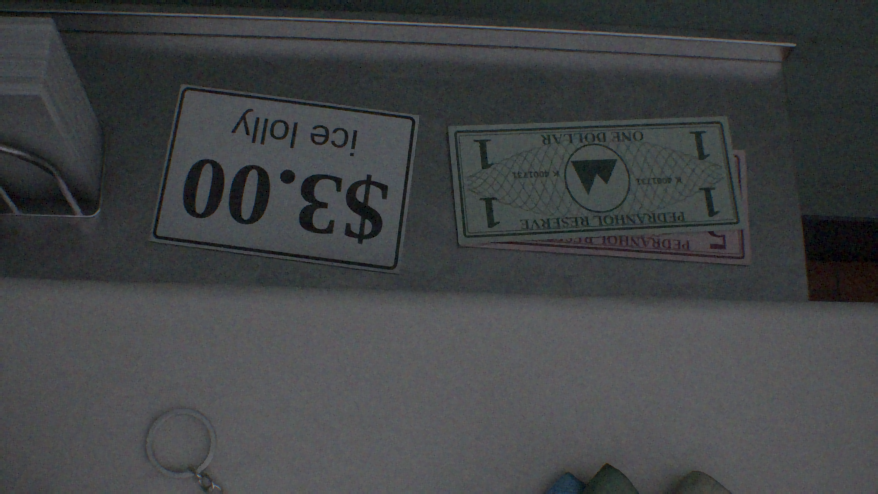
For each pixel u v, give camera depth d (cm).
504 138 61.1
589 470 49.2
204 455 48.1
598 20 93.7
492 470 48.9
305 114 60.8
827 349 51.8
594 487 46.2
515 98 62.2
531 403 49.9
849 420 50.8
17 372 48.6
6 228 57.7
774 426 50.4
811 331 52.0
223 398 49.0
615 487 46.2
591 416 50.0
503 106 62.0
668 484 49.2
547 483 48.9
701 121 62.3
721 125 62.3
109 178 59.0
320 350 50.0
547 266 59.3
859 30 94.4
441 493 48.4
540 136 61.3
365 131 60.8
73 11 59.7
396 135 60.9
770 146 62.5
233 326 50.0
